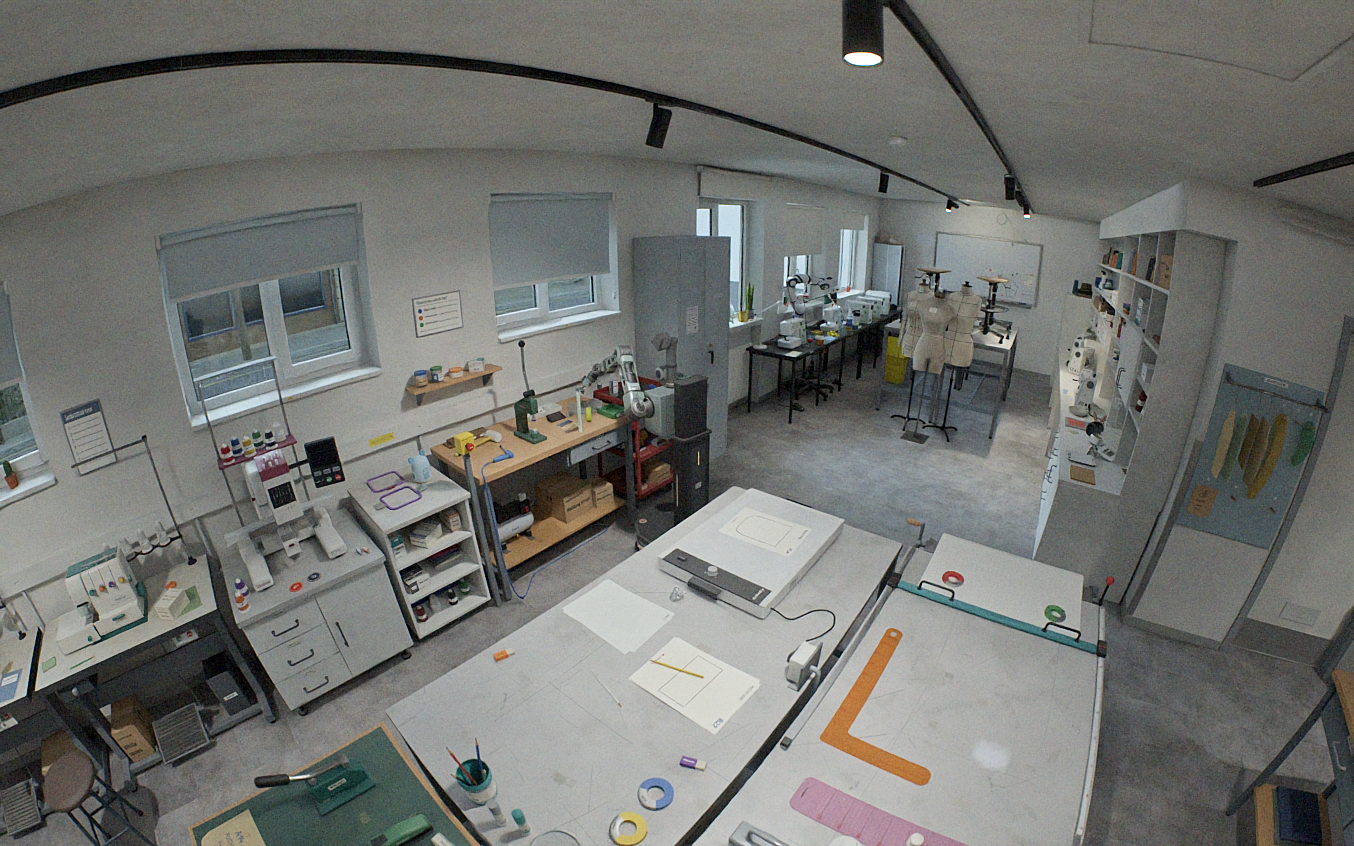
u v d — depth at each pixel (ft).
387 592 7.217
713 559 5.798
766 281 18.569
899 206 26.128
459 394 10.030
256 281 6.492
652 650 4.732
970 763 3.275
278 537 6.716
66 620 3.598
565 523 11.081
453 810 4.356
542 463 12.216
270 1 1.839
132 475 5.140
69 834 2.291
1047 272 22.128
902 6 2.594
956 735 3.561
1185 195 5.662
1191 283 6.284
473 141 8.132
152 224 4.763
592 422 10.710
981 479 13.912
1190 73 2.246
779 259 18.985
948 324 15.897
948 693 4.004
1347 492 4.390
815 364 24.122
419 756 3.374
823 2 2.846
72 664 3.272
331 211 7.143
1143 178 6.765
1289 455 5.110
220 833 2.184
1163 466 7.344
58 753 3.019
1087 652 4.131
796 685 4.282
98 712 3.839
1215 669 6.031
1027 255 22.501
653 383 13.209
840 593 5.461
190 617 4.809
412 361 9.038
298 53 2.658
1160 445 7.320
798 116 6.904
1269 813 2.679
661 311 12.931
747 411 19.040
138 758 4.158
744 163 13.608
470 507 10.789
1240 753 4.255
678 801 3.220
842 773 3.379
